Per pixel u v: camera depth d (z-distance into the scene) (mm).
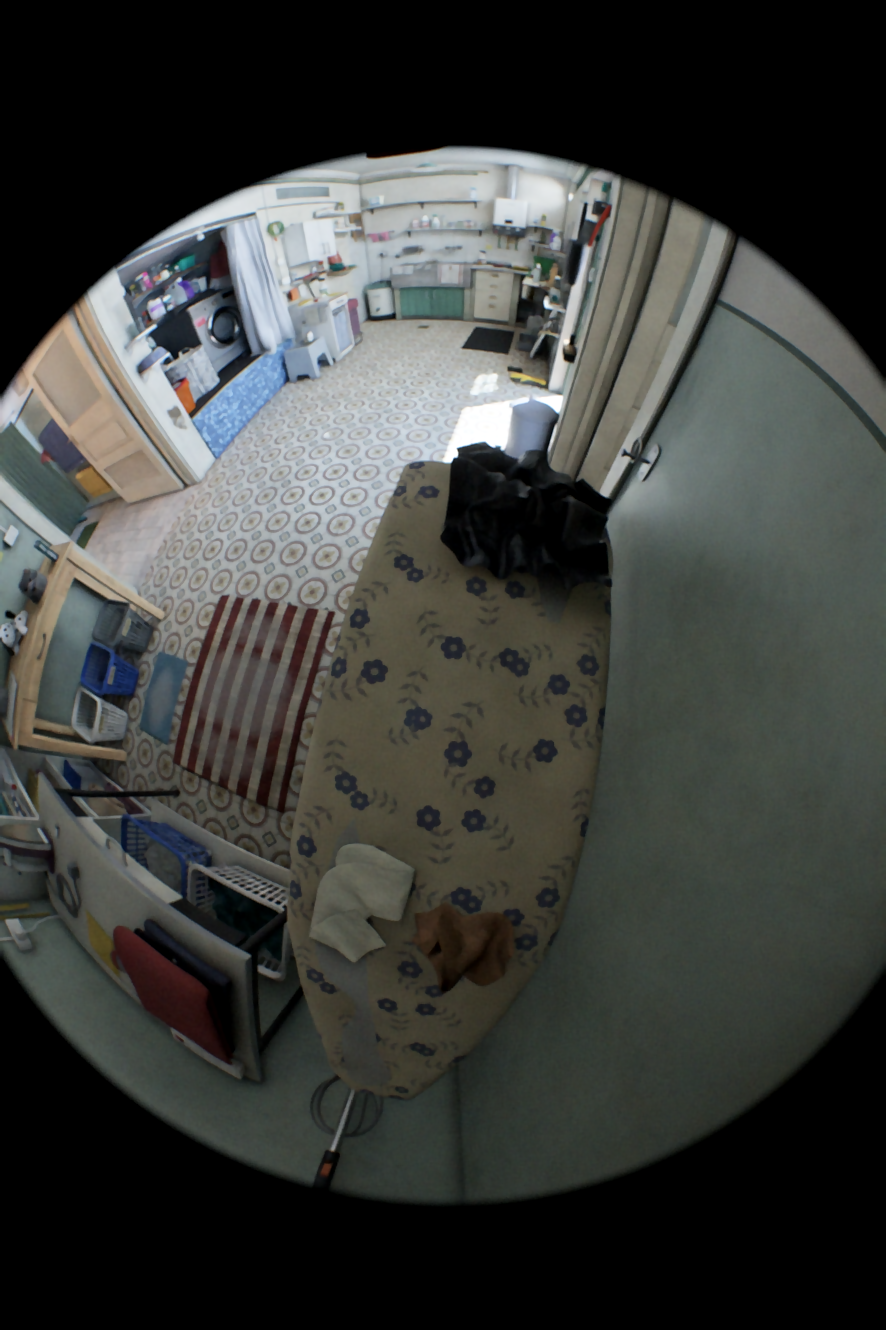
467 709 395
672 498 349
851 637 93
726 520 237
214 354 1302
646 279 349
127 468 1291
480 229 1046
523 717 393
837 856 69
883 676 63
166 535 1550
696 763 257
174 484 1580
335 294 1423
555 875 341
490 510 421
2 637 388
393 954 317
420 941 301
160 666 1320
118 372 508
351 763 380
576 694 399
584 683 402
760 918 110
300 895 335
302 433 1736
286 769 1212
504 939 310
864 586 76
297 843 354
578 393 1022
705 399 224
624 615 496
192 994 236
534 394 1862
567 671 408
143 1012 238
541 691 402
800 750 132
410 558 445
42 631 588
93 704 1181
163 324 694
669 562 362
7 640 421
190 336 974
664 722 333
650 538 419
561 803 365
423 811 366
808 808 110
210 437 1546
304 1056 420
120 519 1653
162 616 1382
